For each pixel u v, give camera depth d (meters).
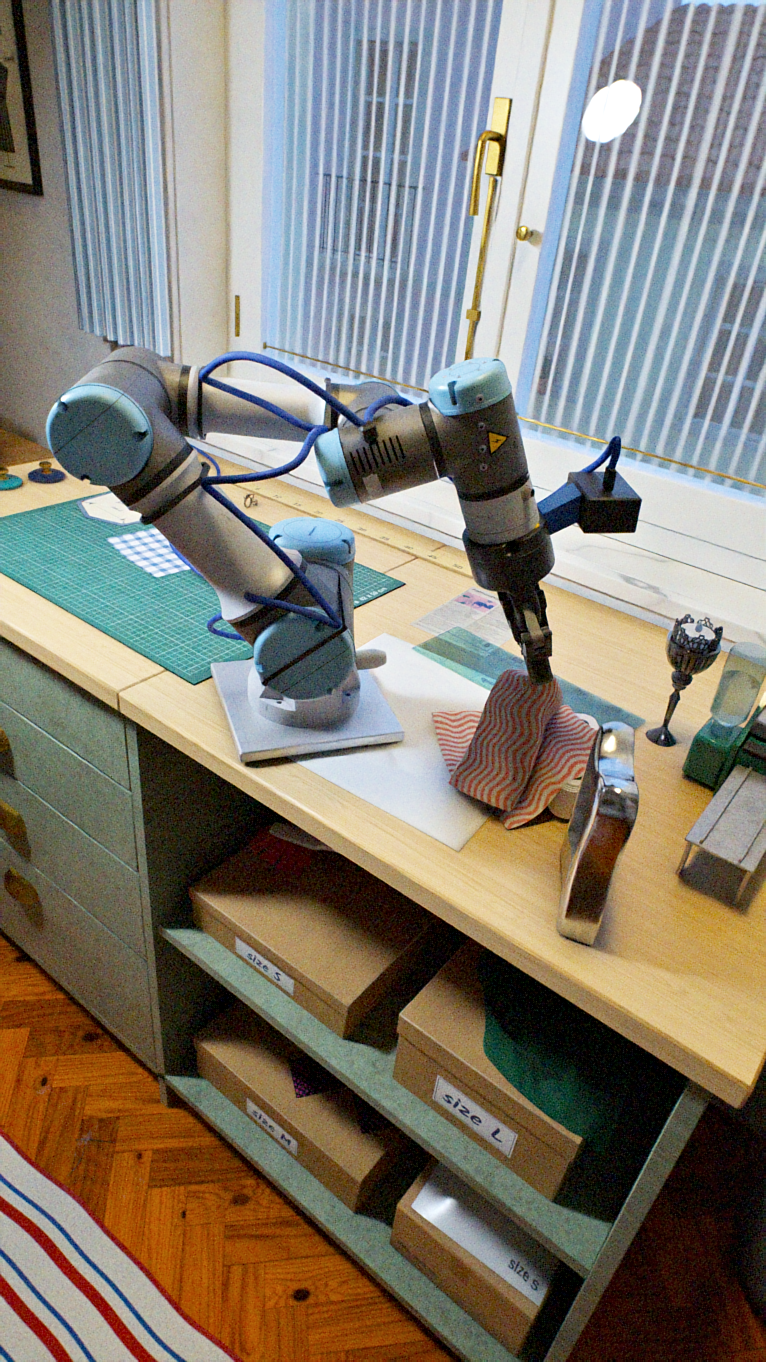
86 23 1.392
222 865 1.203
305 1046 1.065
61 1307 1.178
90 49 1.411
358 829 0.796
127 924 1.238
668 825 0.851
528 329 1.341
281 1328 1.192
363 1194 1.236
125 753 1.034
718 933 0.732
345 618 0.720
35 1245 1.238
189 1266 1.245
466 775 0.850
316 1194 1.257
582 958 0.692
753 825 0.779
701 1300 1.279
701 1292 1.289
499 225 1.287
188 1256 1.256
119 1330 1.161
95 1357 1.135
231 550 0.688
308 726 0.898
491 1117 0.934
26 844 1.365
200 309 1.667
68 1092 1.448
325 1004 1.063
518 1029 0.954
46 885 1.382
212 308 1.690
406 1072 1.007
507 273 1.310
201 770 1.131
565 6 1.128
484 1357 1.106
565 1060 0.928
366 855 0.779
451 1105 0.974
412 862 0.766
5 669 1.153
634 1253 1.326
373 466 0.643
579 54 1.151
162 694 0.952
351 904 1.166
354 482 0.649
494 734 0.839
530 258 1.288
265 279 1.634
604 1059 0.936
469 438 0.636
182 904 1.225
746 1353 1.226
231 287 1.686
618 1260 0.817
